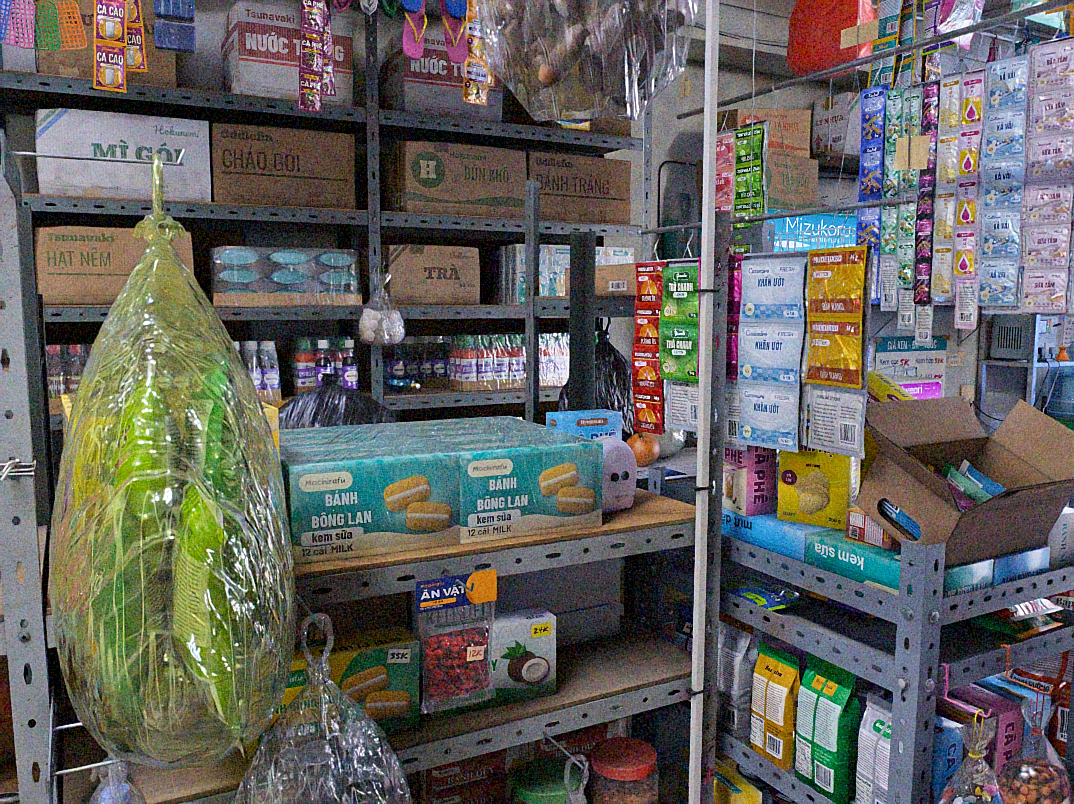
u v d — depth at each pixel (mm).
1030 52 1594
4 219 932
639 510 1485
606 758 1515
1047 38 4308
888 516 1299
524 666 1354
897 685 1208
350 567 1166
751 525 1515
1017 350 4714
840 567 1342
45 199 2335
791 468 1471
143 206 2453
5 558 965
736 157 2312
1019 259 1655
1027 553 1296
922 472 1160
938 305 4613
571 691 1396
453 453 1258
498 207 3012
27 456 966
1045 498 1232
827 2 2559
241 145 2591
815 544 1386
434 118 2837
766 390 1386
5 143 751
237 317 2606
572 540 1328
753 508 1520
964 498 1275
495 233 3378
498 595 1501
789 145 3518
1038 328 4581
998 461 1379
